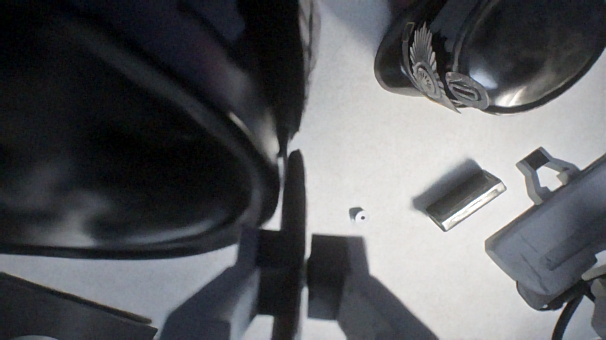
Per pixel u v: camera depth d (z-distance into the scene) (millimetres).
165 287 691
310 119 627
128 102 86
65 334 658
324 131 639
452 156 702
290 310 96
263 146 99
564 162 419
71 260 640
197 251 165
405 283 792
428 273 794
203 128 96
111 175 103
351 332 99
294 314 96
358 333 96
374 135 658
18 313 628
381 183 695
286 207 129
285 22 131
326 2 566
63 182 104
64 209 115
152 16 77
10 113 83
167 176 107
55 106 84
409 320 84
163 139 96
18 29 72
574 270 390
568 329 943
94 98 84
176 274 686
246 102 96
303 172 117
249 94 99
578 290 397
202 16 92
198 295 86
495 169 730
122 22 70
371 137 659
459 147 698
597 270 419
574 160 757
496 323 888
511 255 402
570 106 710
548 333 935
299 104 141
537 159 427
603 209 397
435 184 718
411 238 753
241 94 95
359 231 725
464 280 820
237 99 92
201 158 104
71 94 82
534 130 714
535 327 918
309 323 784
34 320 638
